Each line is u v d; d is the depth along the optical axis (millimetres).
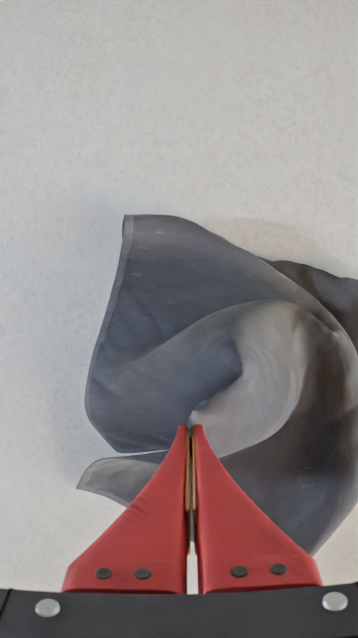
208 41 297
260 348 251
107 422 302
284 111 296
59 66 313
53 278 330
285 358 269
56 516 350
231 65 297
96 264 324
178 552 144
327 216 300
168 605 115
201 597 117
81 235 324
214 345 249
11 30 314
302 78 292
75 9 306
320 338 279
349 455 291
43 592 118
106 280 324
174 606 114
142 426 291
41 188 324
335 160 295
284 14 288
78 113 315
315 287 295
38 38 312
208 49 298
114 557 140
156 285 315
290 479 317
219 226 310
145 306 319
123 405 290
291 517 315
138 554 142
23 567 361
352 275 302
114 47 306
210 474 190
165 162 310
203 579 133
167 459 203
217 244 291
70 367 335
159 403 274
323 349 281
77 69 311
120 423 297
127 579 131
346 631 102
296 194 301
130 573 133
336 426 293
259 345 252
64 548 353
